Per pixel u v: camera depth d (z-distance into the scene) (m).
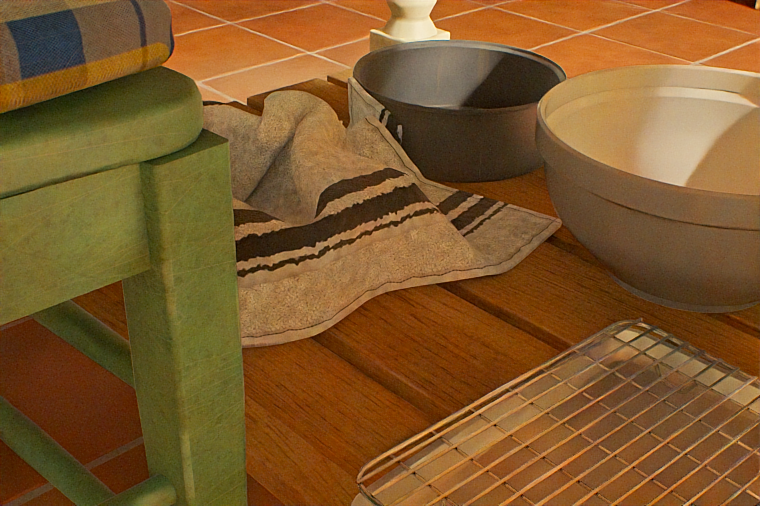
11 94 0.353
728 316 0.737
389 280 0.748
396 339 0.698
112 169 0.385
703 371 0.632
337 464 0.583
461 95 1.091
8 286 0.373
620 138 0.850
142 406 0.469
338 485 0.568
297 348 0.686
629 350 0.680
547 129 0.711
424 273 0.756
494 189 0.916
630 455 0.592
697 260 0.658
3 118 0.368
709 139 0.851
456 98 1.093
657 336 0.707
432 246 0.753
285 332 0.690
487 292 0.756
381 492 0.542
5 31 0.346
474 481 0.570
